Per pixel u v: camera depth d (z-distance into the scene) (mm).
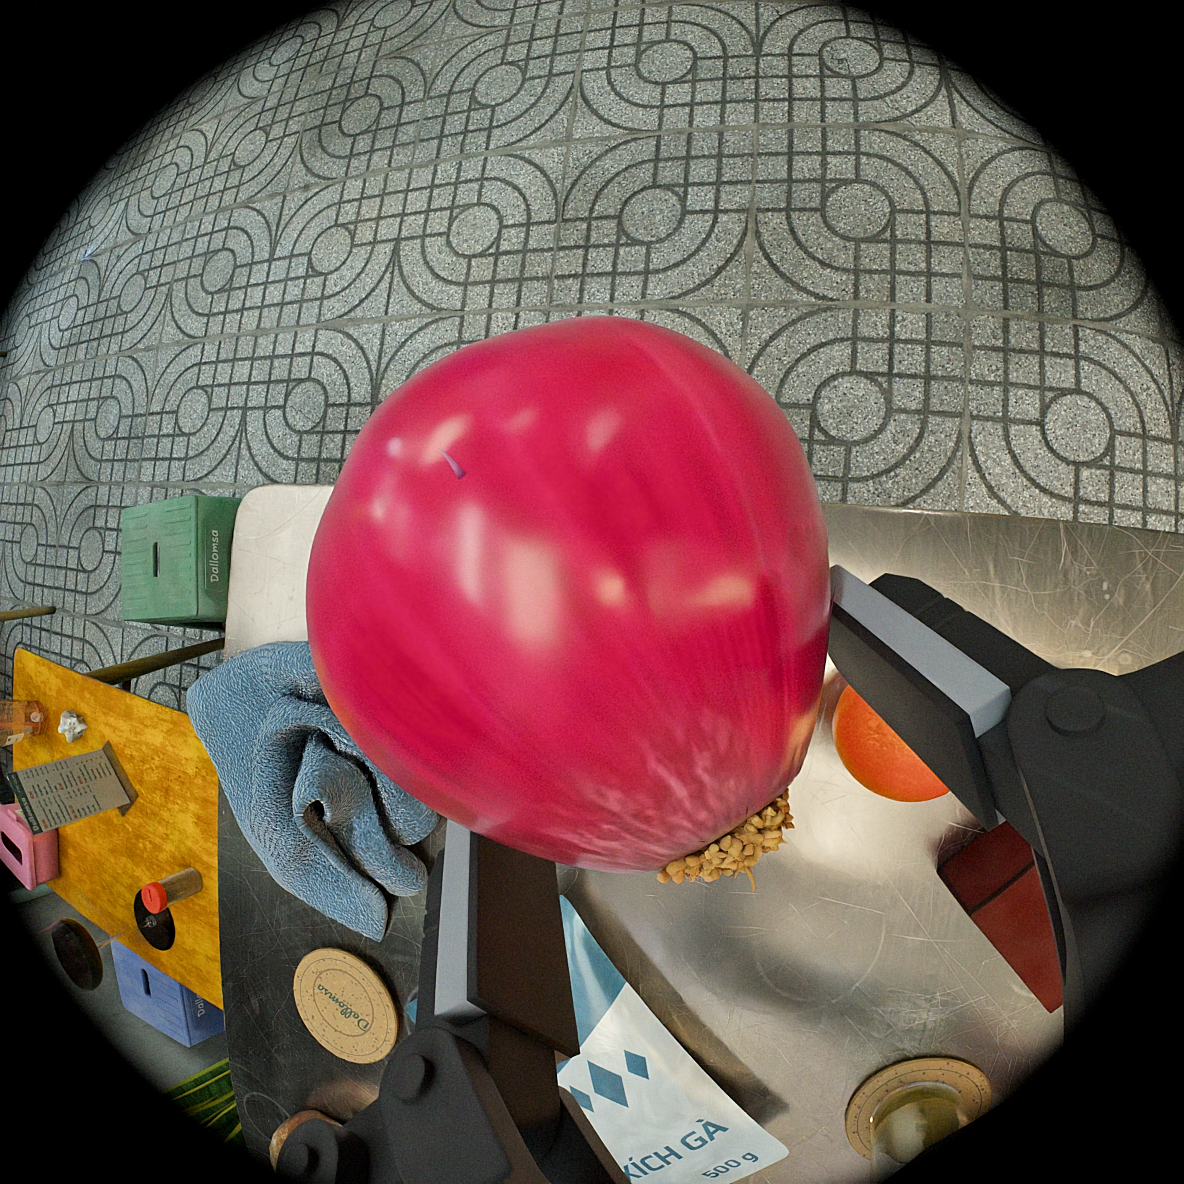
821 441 996
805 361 1005
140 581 1068
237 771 403
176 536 1040
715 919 314
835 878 297
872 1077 285
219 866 414
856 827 295
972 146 919
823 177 998
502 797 61
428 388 58
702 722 56
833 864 298
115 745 781
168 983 985
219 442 1376
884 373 968
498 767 58
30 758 855
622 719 54
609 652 52
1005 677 59
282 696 364
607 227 1111
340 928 382
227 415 1372
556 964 80
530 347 59
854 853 295
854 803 296
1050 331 888
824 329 997
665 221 1079
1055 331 886
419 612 53
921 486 949
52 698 832
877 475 969
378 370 1248
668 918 321
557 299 1136
